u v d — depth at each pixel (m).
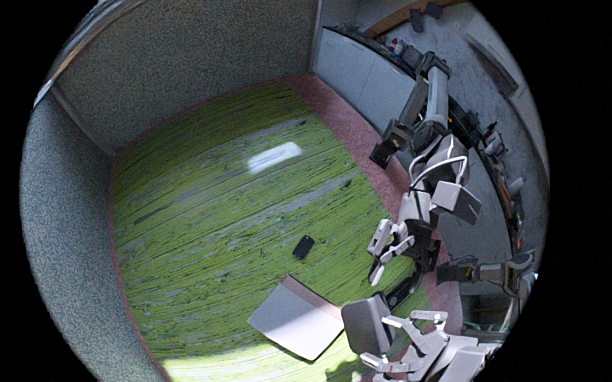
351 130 0.611
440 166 0.146
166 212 0.454
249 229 0.448
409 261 0.410
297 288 0.367
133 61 0.296
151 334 0.275
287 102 0.661
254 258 0.417
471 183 0.746
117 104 0.385
